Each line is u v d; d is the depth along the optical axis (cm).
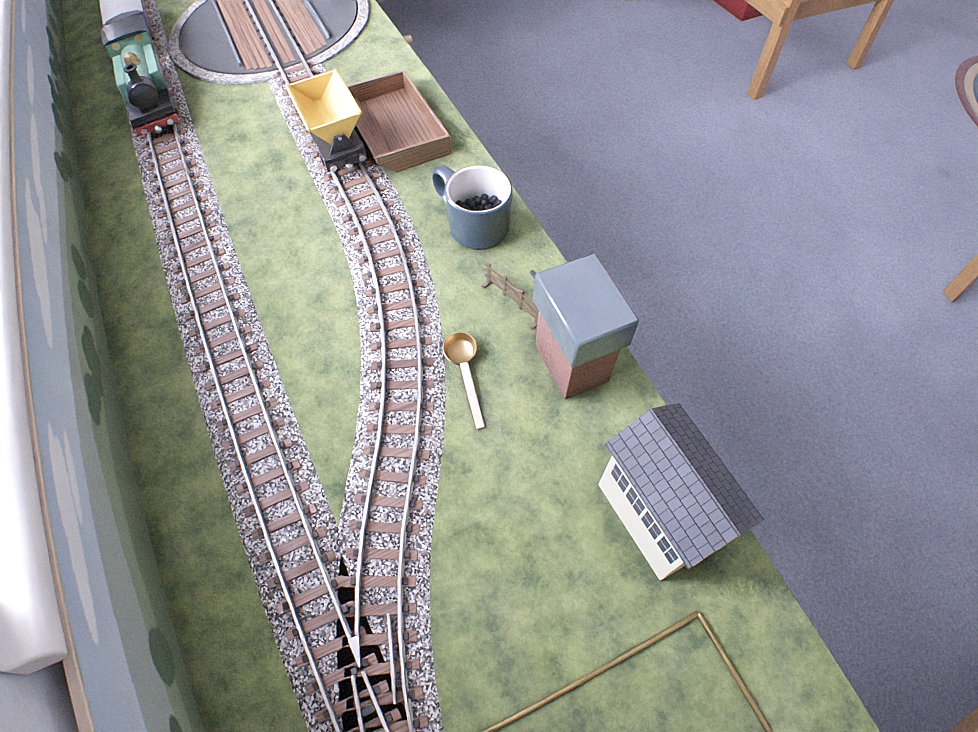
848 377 158.7
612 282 53.8
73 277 60.9
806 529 139.3
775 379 158.4
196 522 54.8
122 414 59.9
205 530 54.4
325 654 49.1
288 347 63.7
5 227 47.2
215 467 57.4
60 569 37.0
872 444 149.4
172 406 60.4
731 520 43.1
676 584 52.4
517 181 191.5
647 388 61.6
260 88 84.2
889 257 178.8
